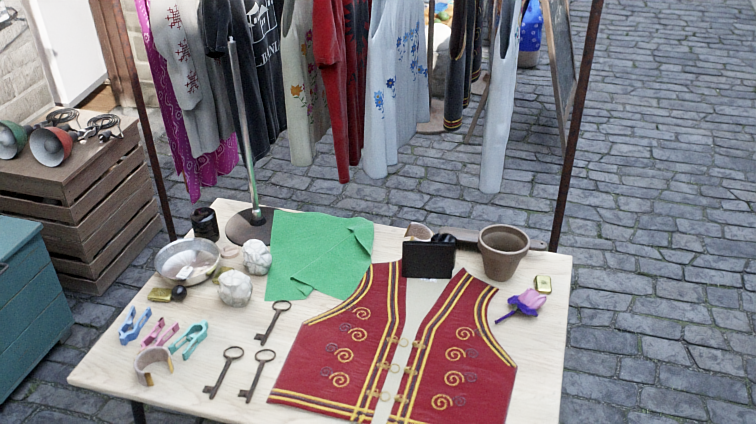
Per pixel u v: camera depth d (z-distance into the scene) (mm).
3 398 2151
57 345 2413
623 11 5043
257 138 2048
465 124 3670
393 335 1407
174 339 1412
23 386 2257
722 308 2515
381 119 1794
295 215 1756
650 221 2948
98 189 2482
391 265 1589
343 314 1456
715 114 3741
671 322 2455
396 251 1636
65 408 2183
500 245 1570
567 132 3586
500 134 1726
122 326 1416
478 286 1525
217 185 3221
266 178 3263
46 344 2307
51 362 2343
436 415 1244
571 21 4898
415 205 3065
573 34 4695
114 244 2629
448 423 1229
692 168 3287
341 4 1717
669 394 2195
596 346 2367
